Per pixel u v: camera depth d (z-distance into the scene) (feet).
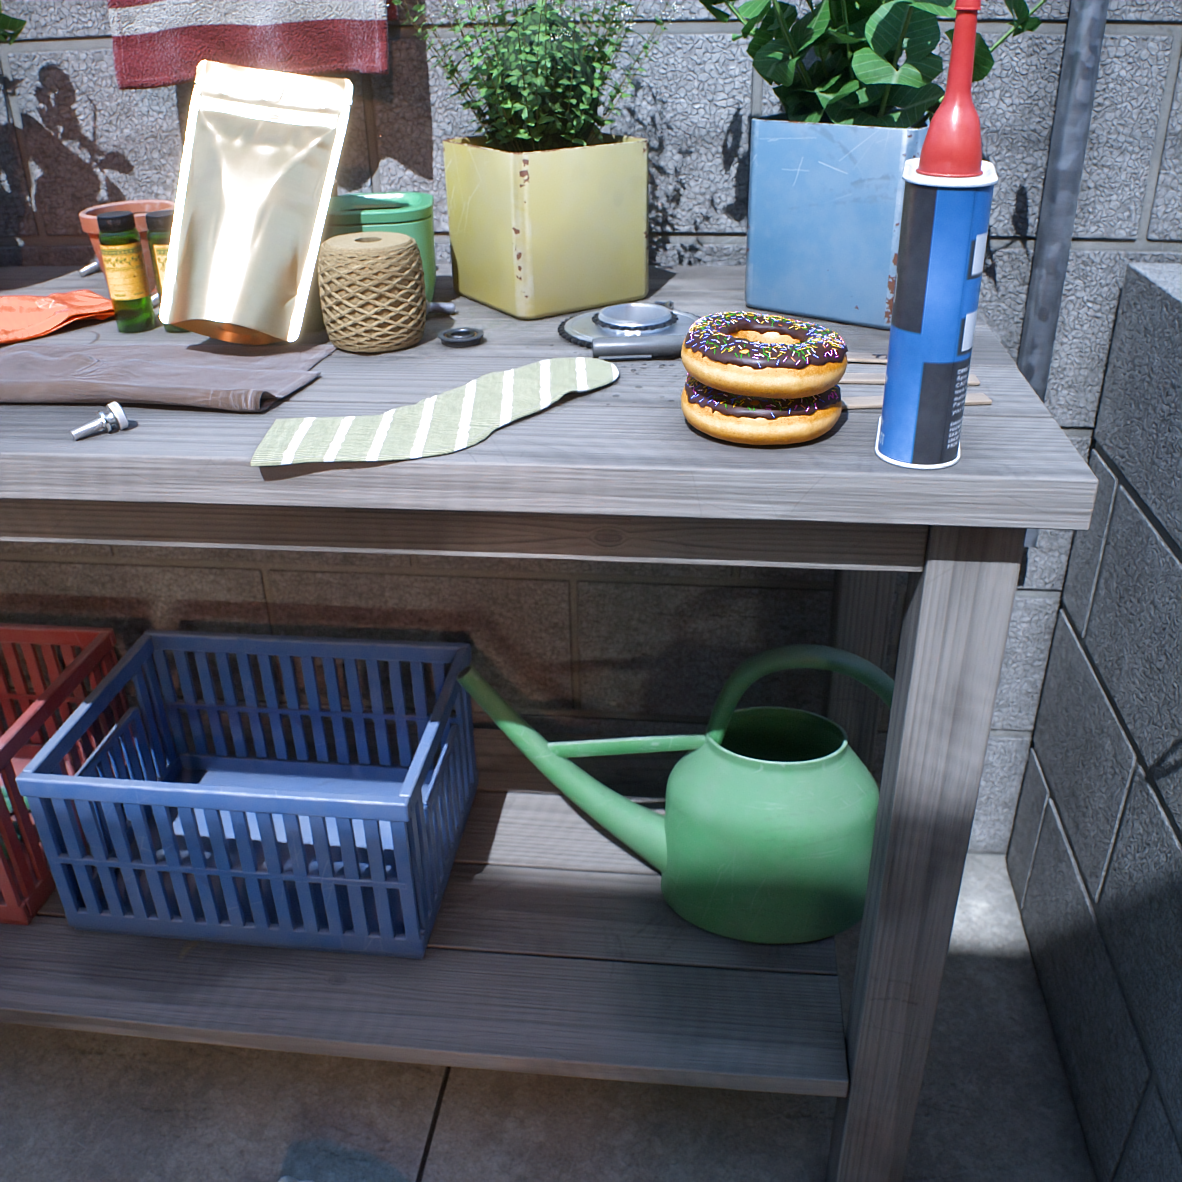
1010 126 3.612
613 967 3.579
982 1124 3.842
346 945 3.609
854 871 3.569
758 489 2.243
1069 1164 3.695
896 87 2.967
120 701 4.312
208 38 3.501
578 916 3.780
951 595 2.410
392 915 3.542
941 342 2.092
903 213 2.055
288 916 3.571
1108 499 3.826
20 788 3.429
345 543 2.534
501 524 2.469
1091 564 3.980
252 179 2.908
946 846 2.733
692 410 2.351
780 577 4.484
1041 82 3.539
